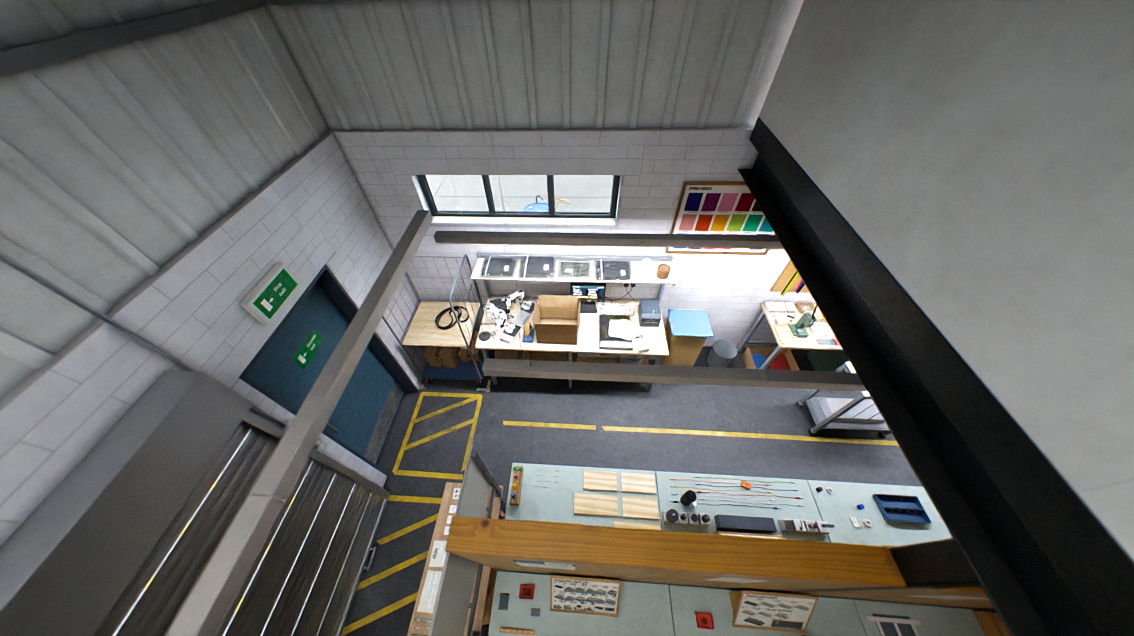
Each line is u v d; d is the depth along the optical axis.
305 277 2.424
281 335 2.431
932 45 1.195
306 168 2.405
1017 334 0.941
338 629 2.766
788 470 3.481
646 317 3.520
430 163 2.798
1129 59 0.761
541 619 2.207
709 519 2.440
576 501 2.634
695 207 2.928
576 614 2.218
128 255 1.504
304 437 1.050
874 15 1.440
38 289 1.266
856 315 1.616
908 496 2.566
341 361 1.227
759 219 2.981
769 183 2.402
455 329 3.743
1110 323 0.777
